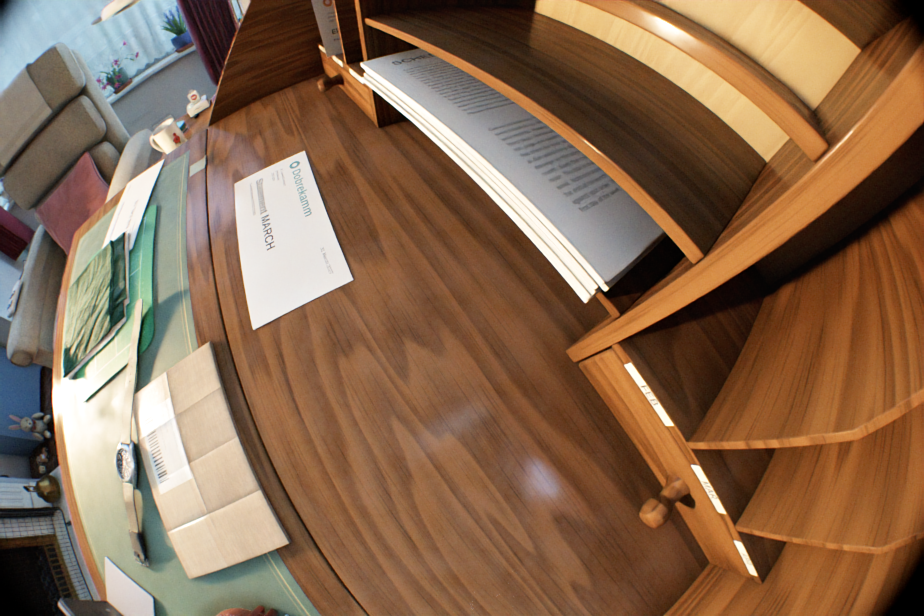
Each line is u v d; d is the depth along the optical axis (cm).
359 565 13.7
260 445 16.7
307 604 11.7
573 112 11.6
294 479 16.0
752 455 11.6
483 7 22.0
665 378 14.1
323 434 17.6
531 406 19.2
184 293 21.2
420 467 17.1
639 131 11.6
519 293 22.9
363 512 15.5
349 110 33.8
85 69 28.9
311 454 16.9
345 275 22.8
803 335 9.4
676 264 14.0
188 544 11.7
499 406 19.1
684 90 16.6
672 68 16.4
